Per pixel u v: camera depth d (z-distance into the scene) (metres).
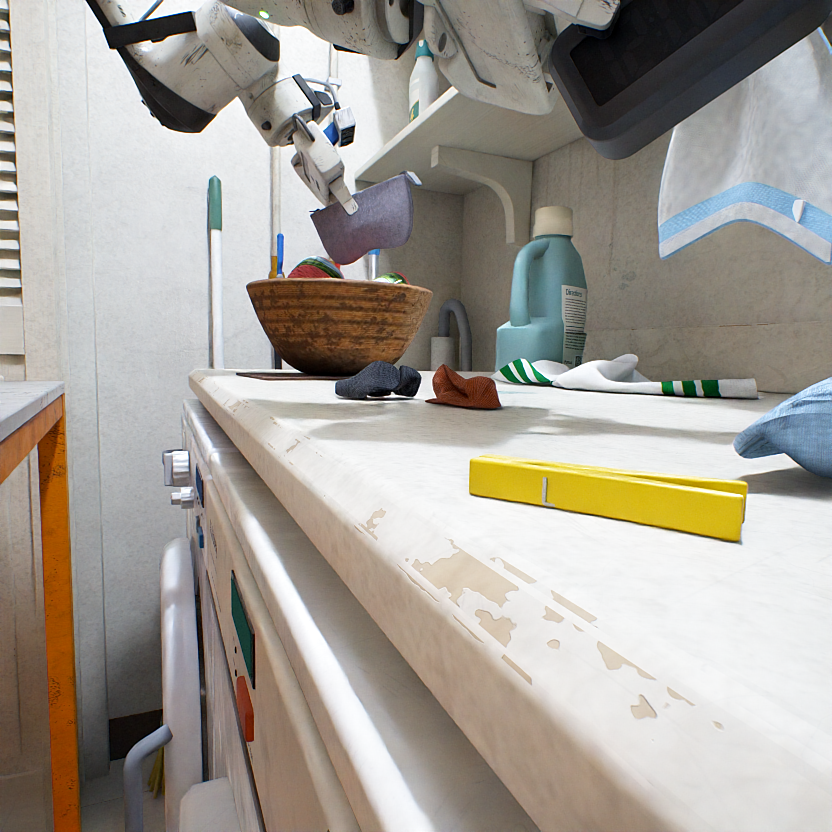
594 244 1.100
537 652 0.101
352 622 0.213
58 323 1.059
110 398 1.277
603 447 0.276
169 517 1.351
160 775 1.266
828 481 0.210
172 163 1.278
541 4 0.314
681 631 0.092
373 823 0.133
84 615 1.256
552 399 0.567
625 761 0.078
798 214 0.439
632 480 0.151
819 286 0.729
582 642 0.096
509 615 0.111
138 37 0.708
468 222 1.539
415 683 0.175
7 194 1.016
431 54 1.278
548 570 0.117
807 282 0.742
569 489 0.160
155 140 1.260
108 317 1.260
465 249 1.557
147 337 1.294
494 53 0.380
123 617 1.334
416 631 0.139
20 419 0.481
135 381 1.293
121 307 1.268
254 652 0.277
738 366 0.810
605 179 1.070
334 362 0.832
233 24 0.704
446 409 0.442
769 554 0.129
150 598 1.353
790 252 0.761
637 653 0.088
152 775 1.277
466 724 0.117
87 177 1.176
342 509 0.198
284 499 0.283
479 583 0.124
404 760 0.142
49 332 1.041
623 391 0.675
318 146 0.774
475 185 1.460
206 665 0.670
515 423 0.363
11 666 1.082
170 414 1.329
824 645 0.088
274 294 0.797
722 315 0.855
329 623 0.212
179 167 1.284
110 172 1.234
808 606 0.102
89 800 1.234
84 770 1.288
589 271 1.114
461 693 0.119
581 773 0.085
